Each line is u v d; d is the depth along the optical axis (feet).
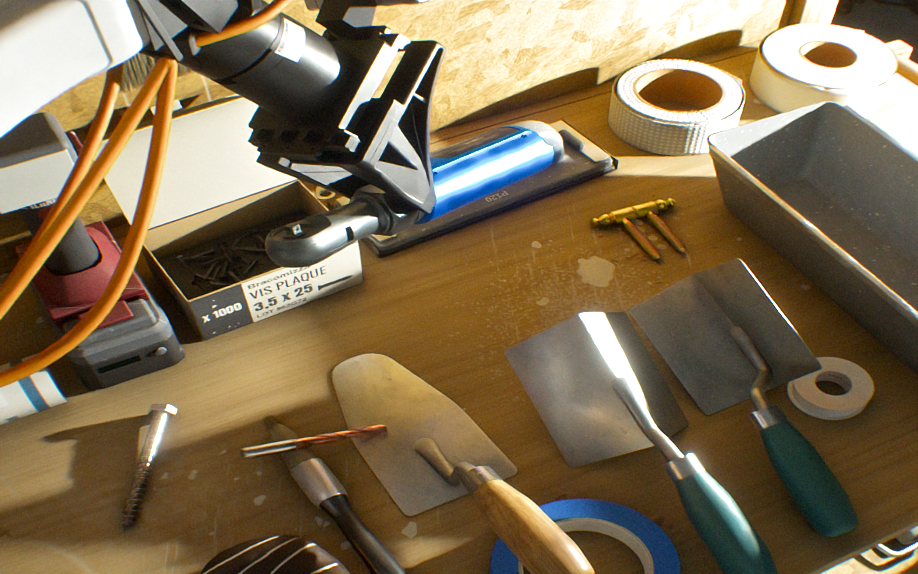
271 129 2.056
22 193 2.283
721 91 3.303
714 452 2.577
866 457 2.558
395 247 3.031
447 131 3.402
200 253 2.938
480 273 2.985
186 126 2.811
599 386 2.495
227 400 2.702
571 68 3.433
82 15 1.460
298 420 2.658
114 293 1.607
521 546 2.122
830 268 2.766
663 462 2.561
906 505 2.464
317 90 1.943
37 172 2.254
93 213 3.050
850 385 2.655
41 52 1.446
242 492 2.519
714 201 3.170
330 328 2.858
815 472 2.379
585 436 2.527
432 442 2.592
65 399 2.686
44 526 2.458
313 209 2.989
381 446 2.599
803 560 2.375
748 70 3.608
